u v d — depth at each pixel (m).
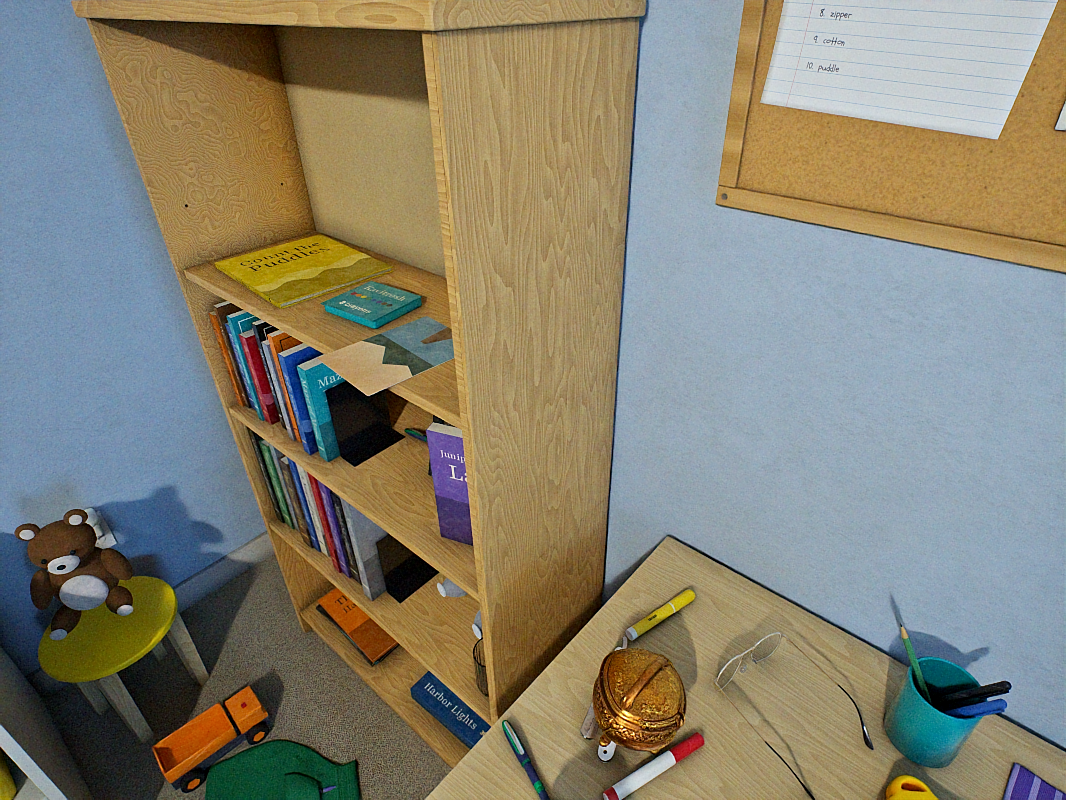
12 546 1.427
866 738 0.738
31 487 1.414
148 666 1.666
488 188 0.607
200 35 1.049
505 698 1.050
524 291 0.705
